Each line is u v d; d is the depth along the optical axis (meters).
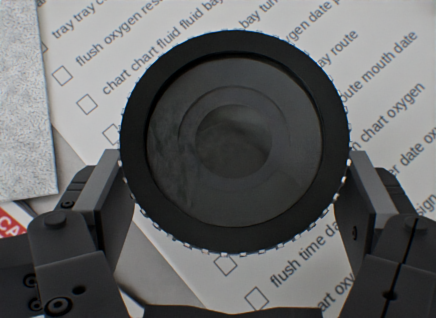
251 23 0.205
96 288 0.083
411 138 0.191
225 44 0.141
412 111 0.193
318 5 0.206
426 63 0.198
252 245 0.128
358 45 0.201
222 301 0.179
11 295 0.107
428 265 0.096
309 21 0.204
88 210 0.117
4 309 0.108
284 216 0.129
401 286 0.083
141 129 0.136
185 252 0.184
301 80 0.138
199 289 0.181
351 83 0.197
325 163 0.132
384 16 0.203
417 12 0.203
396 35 0.201
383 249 0.101
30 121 0.196
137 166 0.134
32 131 0.195
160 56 0.141
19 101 0.198
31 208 0.190
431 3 0.204
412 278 0.085
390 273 0.086
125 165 0.134
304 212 0.129
